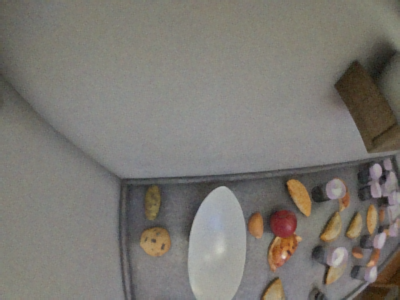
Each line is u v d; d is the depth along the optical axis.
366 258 0.365
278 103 0.176
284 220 0.371
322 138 0.278
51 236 0.142
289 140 0.278
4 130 0.084
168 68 0.124
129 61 0.111
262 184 0.492
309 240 0.418
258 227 0.416
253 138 0.261
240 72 0.133
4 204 0.077
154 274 0.364
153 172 0.397
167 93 0.153
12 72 0.072
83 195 0.244
